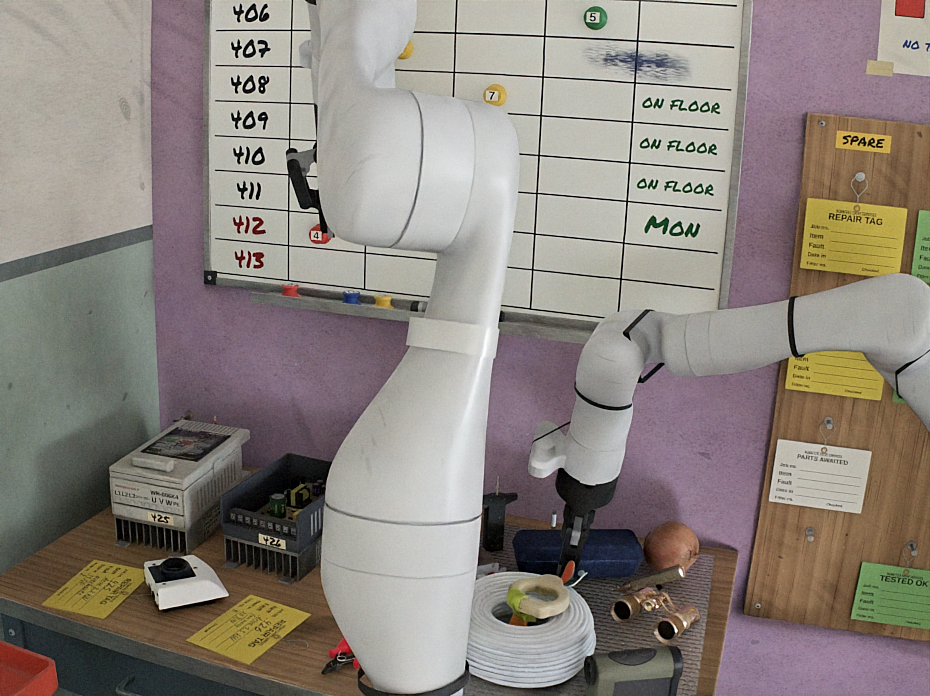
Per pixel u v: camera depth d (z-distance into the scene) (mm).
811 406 1318
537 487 1498
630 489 1451
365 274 1492
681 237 1330
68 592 1211
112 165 1490
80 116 1400
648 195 1332
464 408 557
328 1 666
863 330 951
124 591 1225
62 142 1371
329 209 559
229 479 1436
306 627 1177
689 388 1389
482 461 578
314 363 1572
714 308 1338
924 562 1312
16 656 837
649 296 1363
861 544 1337
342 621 562
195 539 1350
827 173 1243
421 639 548
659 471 1431
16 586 1215
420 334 577
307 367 1578
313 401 1589
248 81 1482
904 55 1193
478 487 573
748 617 1437
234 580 1276
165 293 1634
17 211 1302
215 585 1205
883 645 1378
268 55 1461
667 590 1293
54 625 1168
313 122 1463
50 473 1430
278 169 1499
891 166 1214
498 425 1495
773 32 1242
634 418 1425
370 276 1491
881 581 1333
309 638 1154
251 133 1500
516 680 1061
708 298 1337
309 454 1615
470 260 569
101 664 1190
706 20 1253
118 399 1578
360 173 531
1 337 1301
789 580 1383
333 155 551
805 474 1335
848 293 974
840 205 1241
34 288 1355
